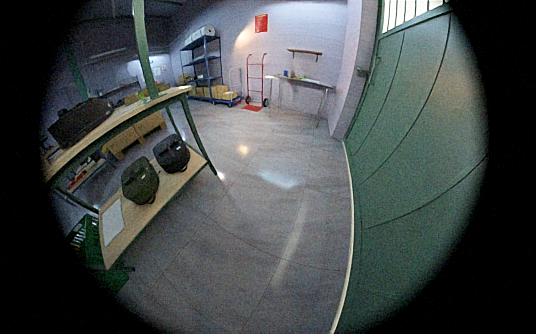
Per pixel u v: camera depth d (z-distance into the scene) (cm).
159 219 40.6
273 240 45.3
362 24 44.0
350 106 102.6
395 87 35.6
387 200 27.5
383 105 50.8
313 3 79.5
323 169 93.4
